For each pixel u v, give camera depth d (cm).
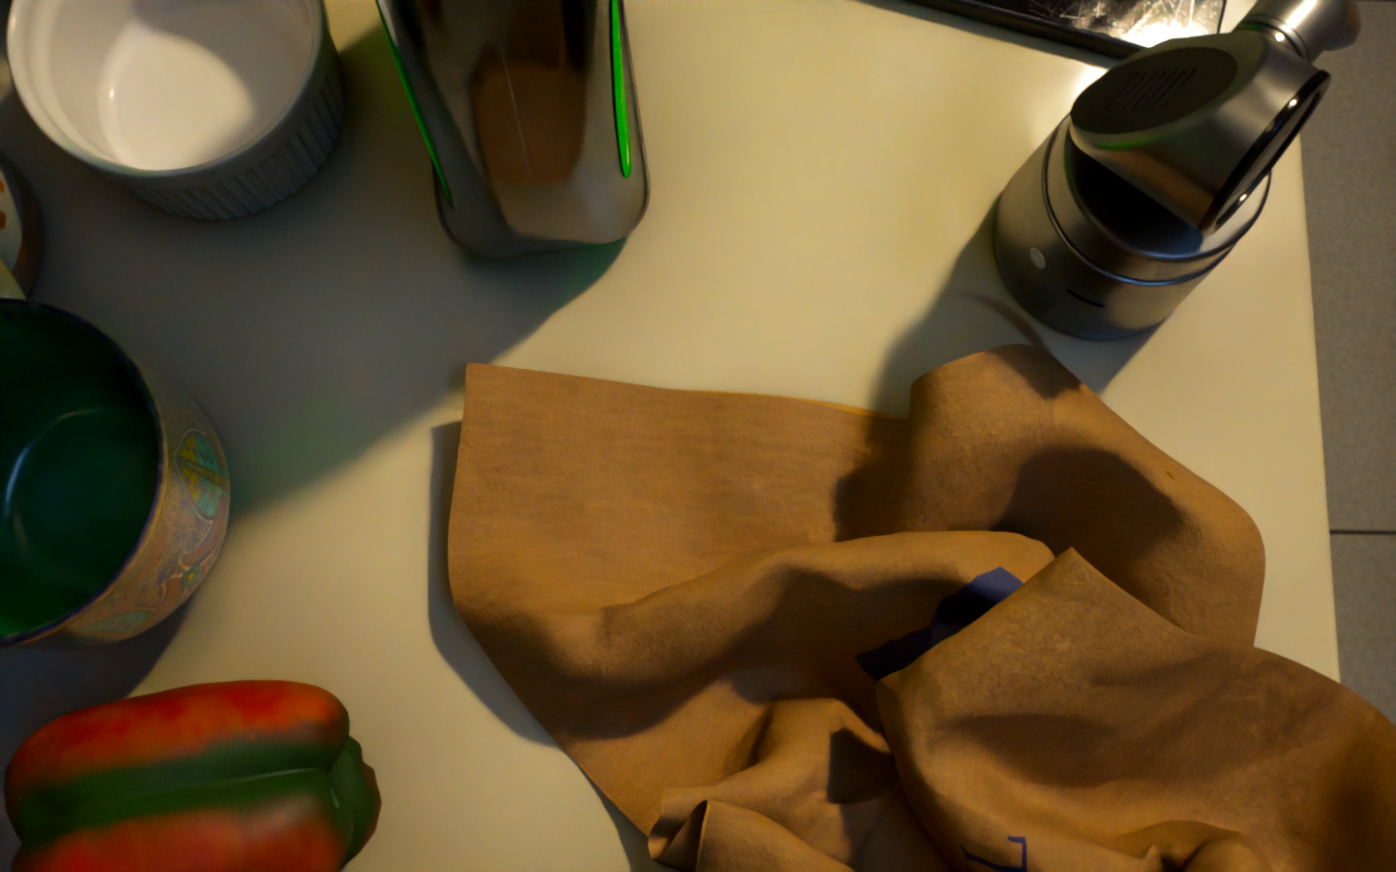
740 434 40.3
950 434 36.1
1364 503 116.6
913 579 35.1
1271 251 42.5
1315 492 41.2
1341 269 120.3
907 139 43.0
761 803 34.8
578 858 38.9
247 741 33.6
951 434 36.1
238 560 40.2
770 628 37.7
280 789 33.3
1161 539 36.7
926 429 36.6
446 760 39.3
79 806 32.6
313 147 40.7
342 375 41.3
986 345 41.8
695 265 42.1
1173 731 34.6
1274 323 42.1
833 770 36.3
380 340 41.5
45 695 39.4
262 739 33.7
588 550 39.4
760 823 33.7
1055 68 43.5
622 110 33.8
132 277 41.7
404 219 42.2
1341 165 122.0
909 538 35.4
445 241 42.1
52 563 38.6
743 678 39.4
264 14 42.7
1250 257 42.5
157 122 42.0
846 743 37.3
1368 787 33.7
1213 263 37.4
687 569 39.8
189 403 36.6
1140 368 41.8
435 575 40.2
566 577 38.8
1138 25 42.8
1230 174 30.2
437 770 39.3
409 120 42.8
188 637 39.8
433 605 40.1
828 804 35.6
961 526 37.2
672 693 38.6
